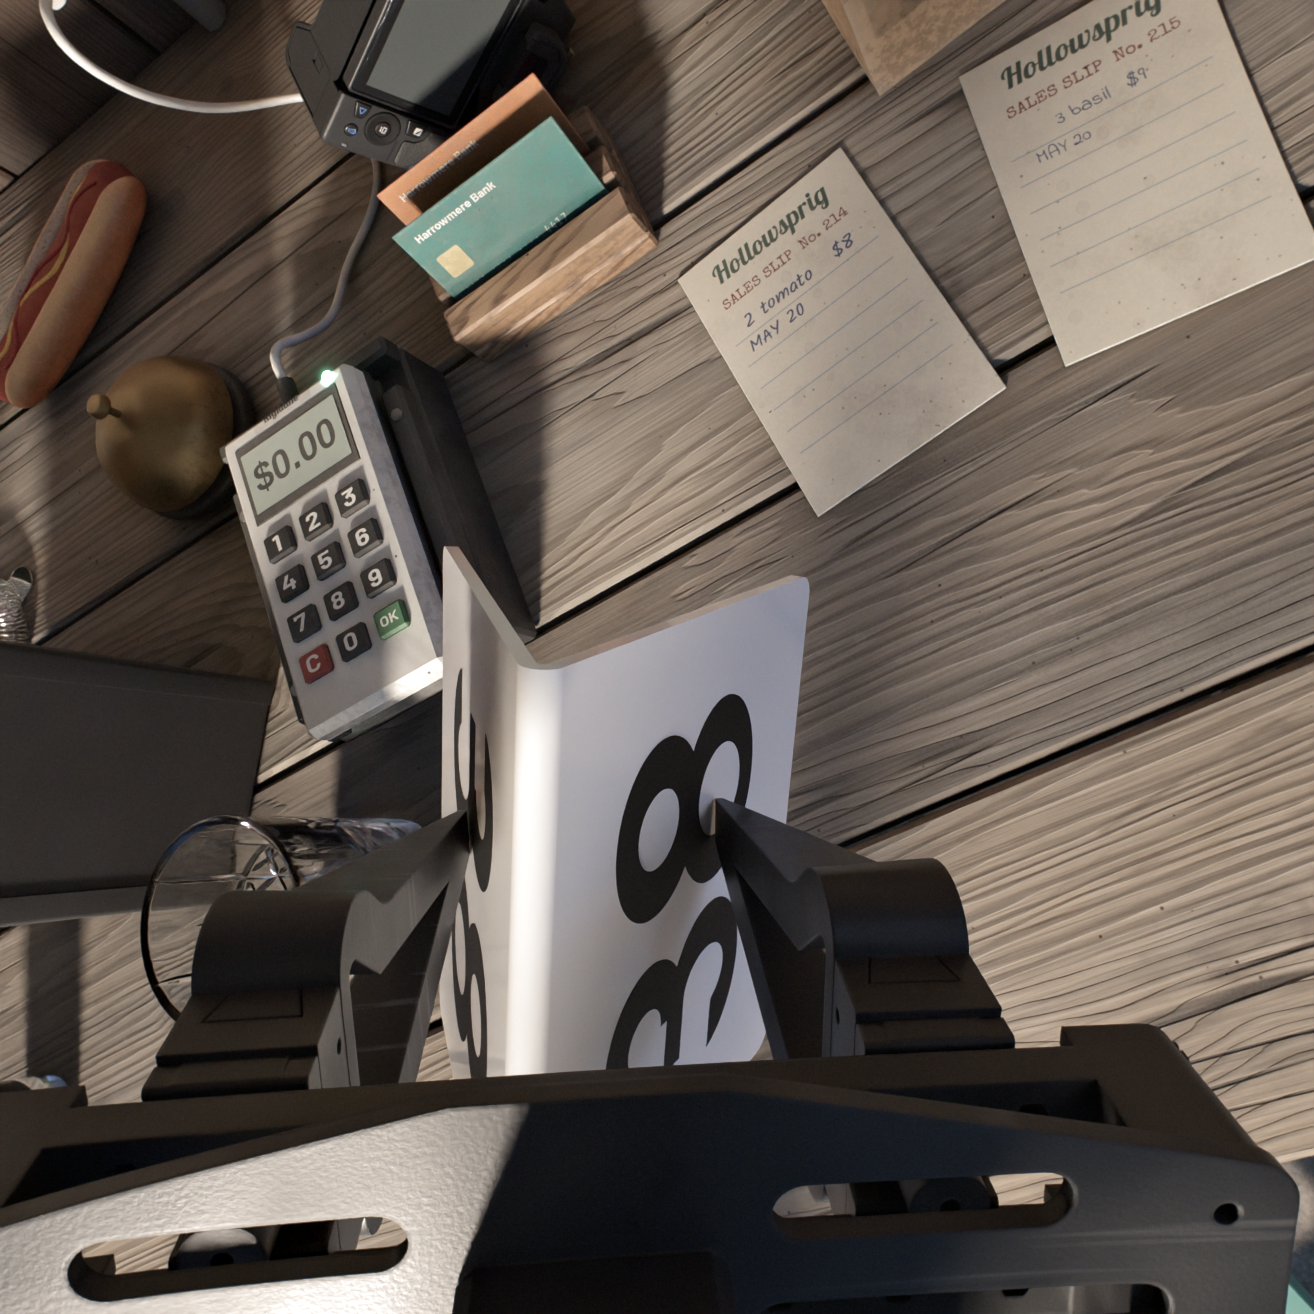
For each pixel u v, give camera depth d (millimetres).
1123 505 390
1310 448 369
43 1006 584
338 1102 126
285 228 582
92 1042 566
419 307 537
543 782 167
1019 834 390
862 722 419
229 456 492
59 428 638
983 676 403
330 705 451
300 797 531
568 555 484
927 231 433
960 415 416
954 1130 111
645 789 195
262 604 556
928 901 152
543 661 483
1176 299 390
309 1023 137
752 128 472
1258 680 367
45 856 442
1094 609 390
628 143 498
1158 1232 117
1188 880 367
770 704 241
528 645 487
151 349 614
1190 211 392
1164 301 391
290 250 578
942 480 418
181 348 604
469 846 223
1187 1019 362
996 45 431
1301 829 355
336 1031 143
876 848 410
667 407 472
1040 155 416
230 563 568
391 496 455
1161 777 374
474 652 209
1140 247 397
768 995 188
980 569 408
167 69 634
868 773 416
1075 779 385
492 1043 198
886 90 447
